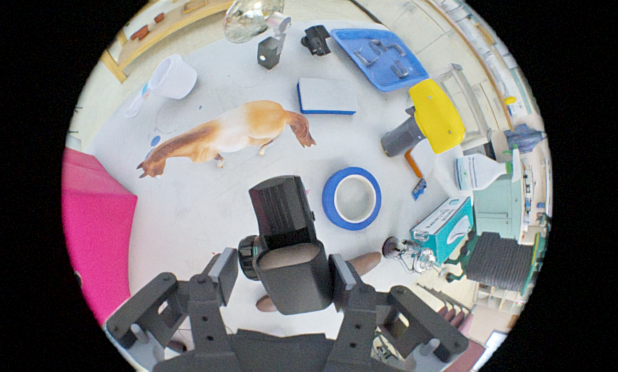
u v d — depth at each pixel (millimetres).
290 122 213
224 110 291
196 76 248
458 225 317
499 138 1083
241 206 294
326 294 92
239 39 200
